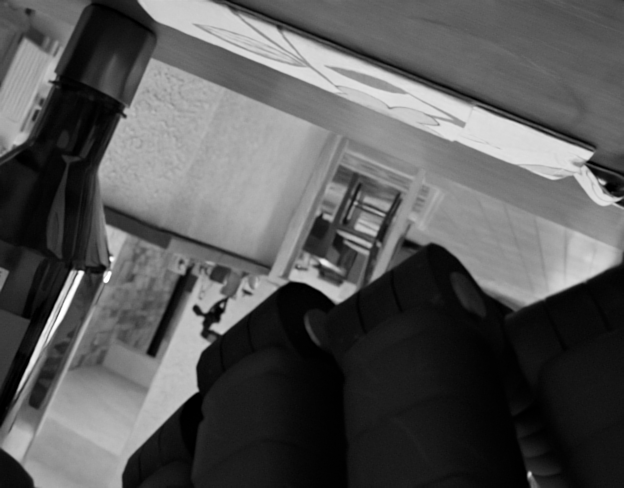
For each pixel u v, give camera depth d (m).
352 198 6.739
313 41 0.233
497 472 0.074
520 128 0.229
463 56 0.198
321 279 14.186
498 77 0.202
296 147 3.695
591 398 0.074
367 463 0.079
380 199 7.665
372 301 0.095
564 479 0.115
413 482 0.073
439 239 8.938
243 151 2.825
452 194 5.714
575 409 0.075
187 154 2.318
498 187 0.335
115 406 9.529
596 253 5.570
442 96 0.229
